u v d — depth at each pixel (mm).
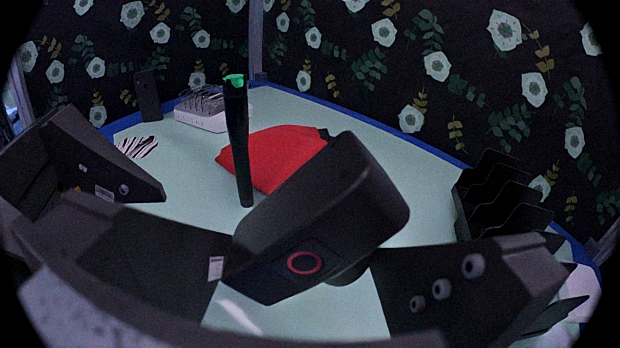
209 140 440
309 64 663
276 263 89
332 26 545
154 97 471
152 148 399
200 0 532
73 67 322
